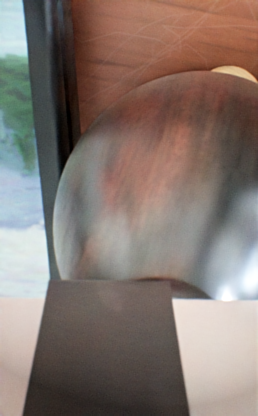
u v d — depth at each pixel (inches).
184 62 7.75
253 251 5.88
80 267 6.14
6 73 7.34
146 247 5.83
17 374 1.99
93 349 1.99
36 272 8.05
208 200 5.90
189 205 5.88
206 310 2.31
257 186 6.04
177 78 6.82
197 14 7.56
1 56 7.29
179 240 5.80
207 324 2.24
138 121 6.38
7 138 7.57
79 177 6.42
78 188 6.37
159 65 7.80
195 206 5.88
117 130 6.42
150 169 6.06
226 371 2.02
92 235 6.07
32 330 2.18
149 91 6.69
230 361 2.07
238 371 2.02
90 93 8.01
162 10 7.60
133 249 5.86
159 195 5.94
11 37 7.21
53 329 2.09
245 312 2.31
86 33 7.79
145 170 6.07
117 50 7.81
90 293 2.30
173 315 2.18
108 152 6.32
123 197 6.03
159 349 2.00
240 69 7.44
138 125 6.35
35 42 7.21
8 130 7.54
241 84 6.77
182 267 5.74
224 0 7.48
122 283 2.37
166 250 5.79
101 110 8.05
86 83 7.98
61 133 7.53
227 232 5.85
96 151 6.42
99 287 2.34
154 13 7.62
